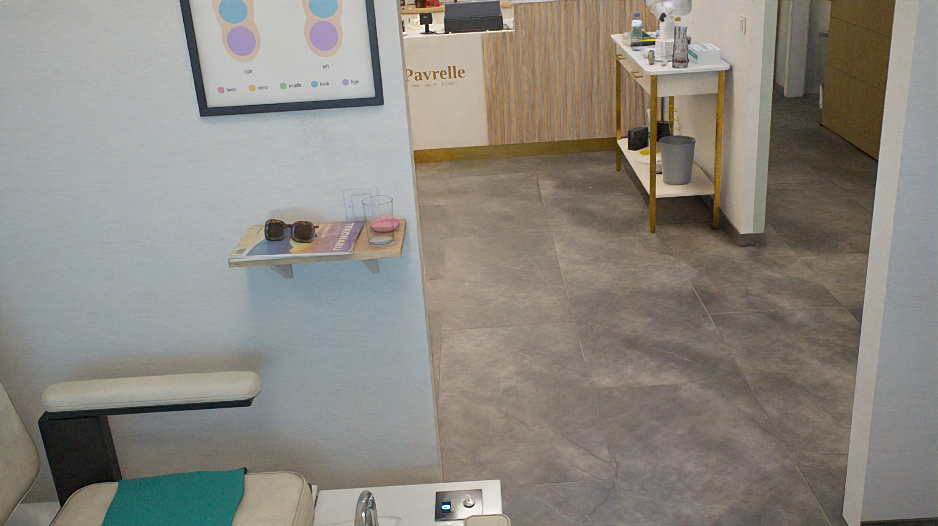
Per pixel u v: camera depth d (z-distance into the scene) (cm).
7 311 242.7
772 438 325.1
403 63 225.0
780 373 366.3
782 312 416.1
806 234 501.8
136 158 227.9
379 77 219.7
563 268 479.1
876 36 604.0
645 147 600.5
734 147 491.6
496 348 401.0
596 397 358.0
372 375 251.2
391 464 261.8
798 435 325.8
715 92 490.1
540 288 457.3
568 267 479.9
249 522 207.6
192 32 215.3
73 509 216.3
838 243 487.2
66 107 223.0
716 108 495.3
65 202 231.9
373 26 215.3
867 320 256.5
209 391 221.0
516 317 428.4
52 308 242.6
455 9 649.4
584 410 349.7
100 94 222.0
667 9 514.9
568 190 599.1
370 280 240.8
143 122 224.6
